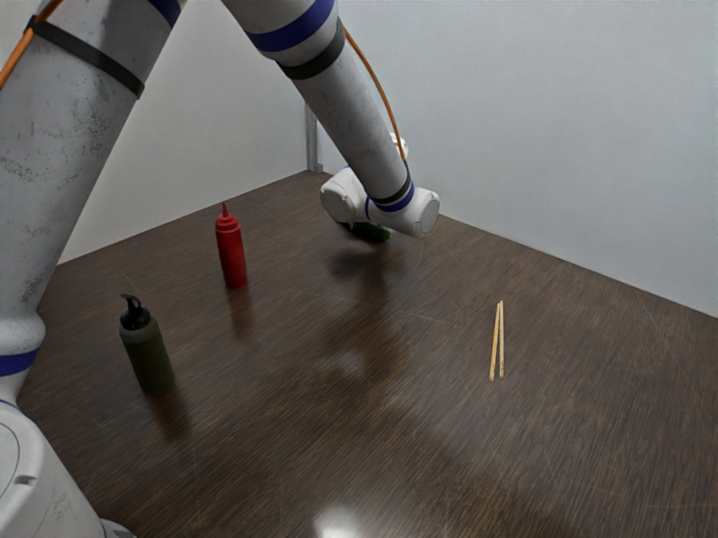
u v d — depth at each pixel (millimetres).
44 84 406
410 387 778
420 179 1344
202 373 785
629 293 1042
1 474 327
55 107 412
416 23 1134
